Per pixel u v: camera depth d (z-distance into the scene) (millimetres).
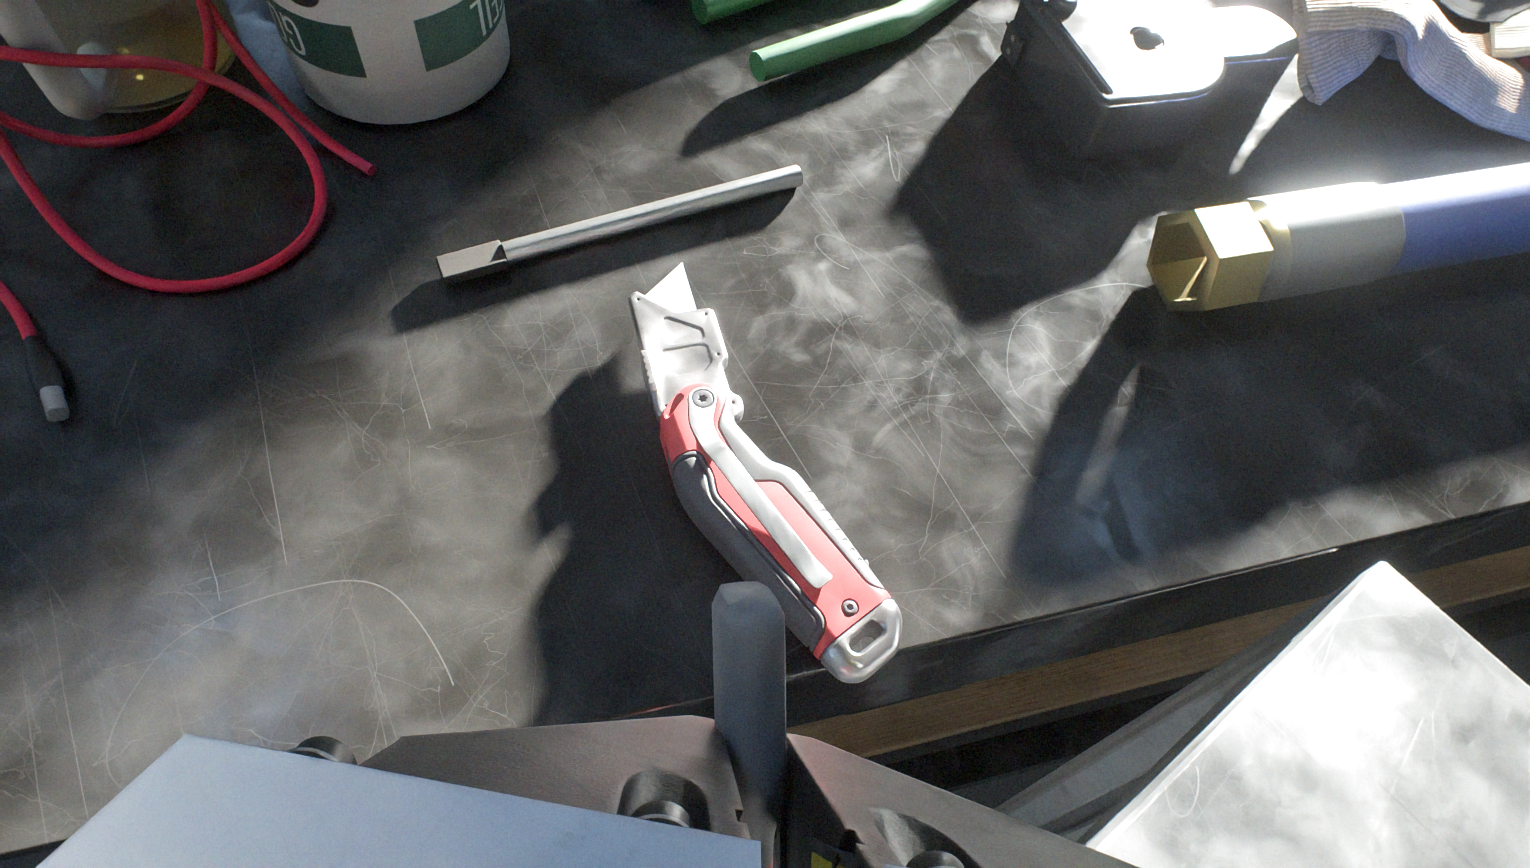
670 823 75
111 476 306
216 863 56
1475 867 266
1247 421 353
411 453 319
